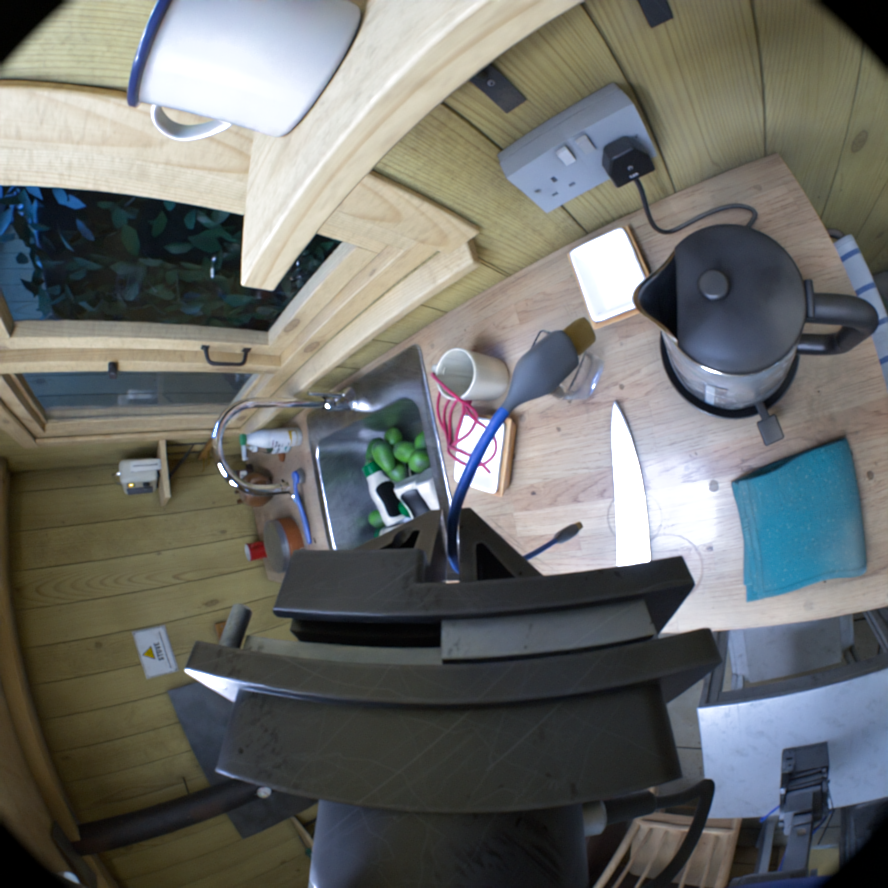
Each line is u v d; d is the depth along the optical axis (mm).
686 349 227
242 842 920
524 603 62
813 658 605
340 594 68
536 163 282
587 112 232
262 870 892
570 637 58
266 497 1288
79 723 707
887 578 208
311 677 54
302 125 117
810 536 286
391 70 75
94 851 361
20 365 355
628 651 51
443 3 59
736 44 132
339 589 69
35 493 852
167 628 1131
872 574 225
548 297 527
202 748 1013
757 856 544
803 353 257
